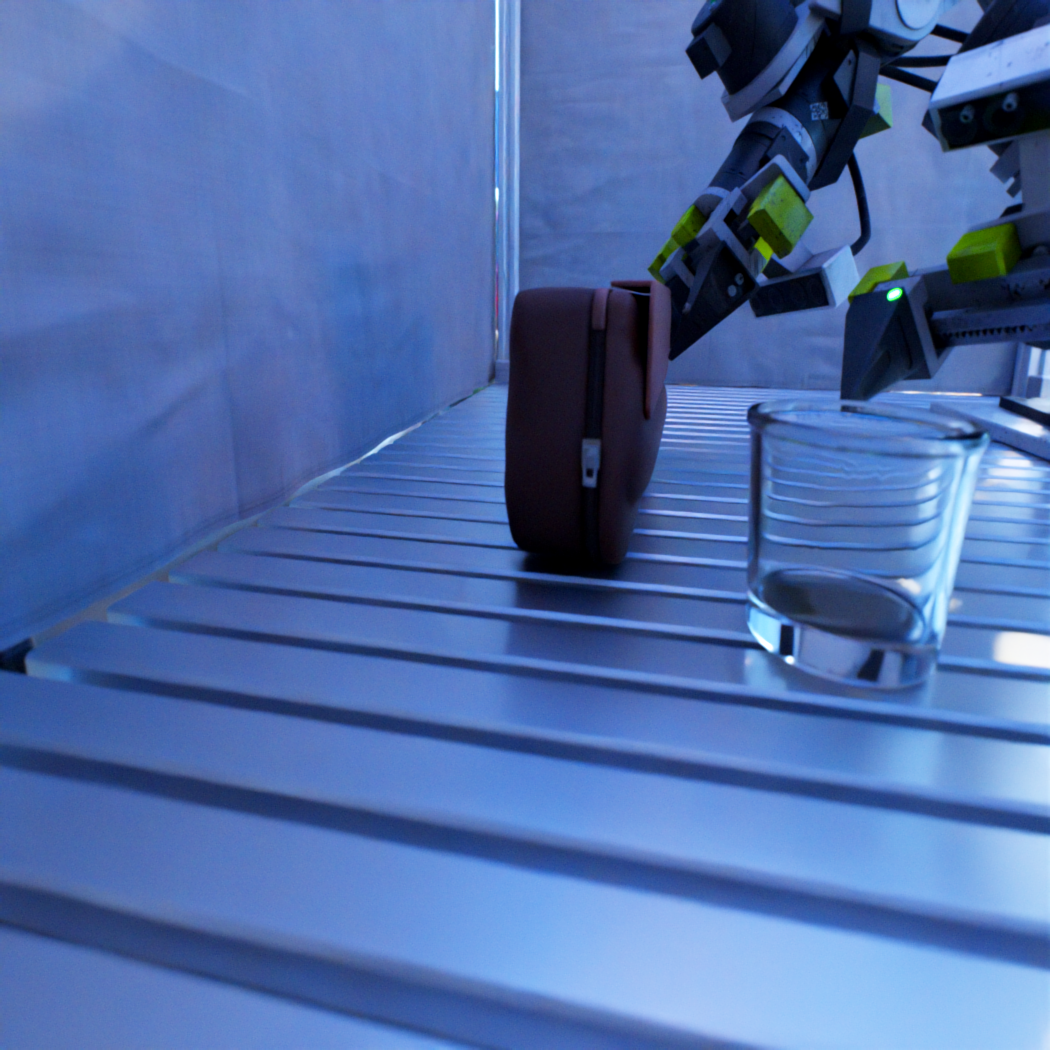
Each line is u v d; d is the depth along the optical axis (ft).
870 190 2.792
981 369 2.835
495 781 0.519
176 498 0.964
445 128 2.241
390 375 1.817
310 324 1.354
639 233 3.045
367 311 1.608
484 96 2.759
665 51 2.880
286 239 1.244
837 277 1.289
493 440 1.805
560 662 0.692
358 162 1.522
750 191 1.219
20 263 0.702
